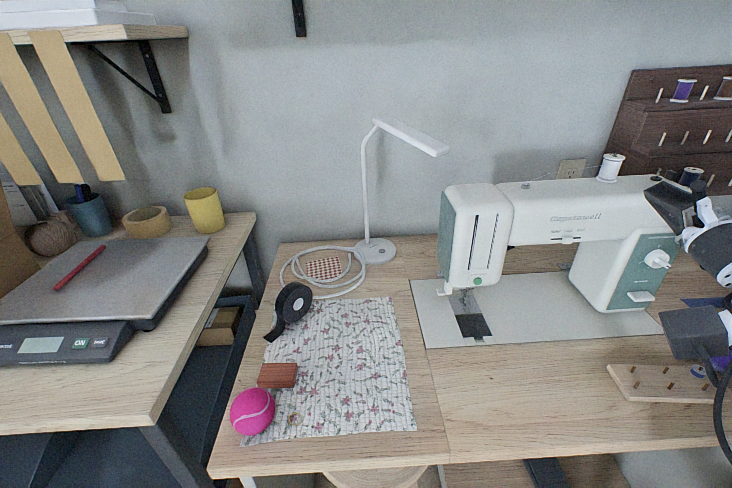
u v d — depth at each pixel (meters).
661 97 0.814
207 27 0.714
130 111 0.796
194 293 0.648
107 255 0.693
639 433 0.498
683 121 0.767
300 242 1.000
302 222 0.973
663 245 0.603
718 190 0.757
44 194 0.857
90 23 0.530
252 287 1.094
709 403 0.530
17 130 0.809
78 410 0.450
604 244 0.664
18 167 0.617
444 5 0.710
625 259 0.623
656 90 0.805
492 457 0.496
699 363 0.593
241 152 0.858
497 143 0.872
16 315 0.548
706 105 0.762
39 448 0.762
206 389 0.871
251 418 0.488
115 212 0.933
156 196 0.913
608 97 0.823
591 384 0.568
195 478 0.584
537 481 0.981
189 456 0.569
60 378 0.495
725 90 0.759
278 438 0.515
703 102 0.758
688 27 0.750
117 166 0.623
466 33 0.739
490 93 0.807
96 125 0.583
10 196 0.789
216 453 0.501
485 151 0.883
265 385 0.583
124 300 0.568
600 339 0.648
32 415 0.447
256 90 0.783
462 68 0.776
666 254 0.595
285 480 0.771
